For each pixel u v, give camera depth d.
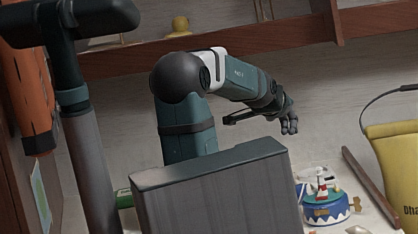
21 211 2.344
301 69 3.012
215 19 3.028
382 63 2.960
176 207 1.758
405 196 2.677
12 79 2.327
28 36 1.786
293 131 2.452
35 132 2.369
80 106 1.751
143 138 3.118
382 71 2.963
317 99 3.016
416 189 2.666
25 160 2.540
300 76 3.016
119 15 1.735
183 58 1.924
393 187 2.703
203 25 3.035
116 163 3.138
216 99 3.067
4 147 2.308
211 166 1.776
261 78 2.227
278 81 3.029
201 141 1.927
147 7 3.063
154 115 3.105
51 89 2.580
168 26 3.054
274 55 3.017
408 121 2.701
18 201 2.338
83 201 1.794
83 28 1.767
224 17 3.023
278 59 3.017
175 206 1.758
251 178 1.779
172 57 1.929
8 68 2.320
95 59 2.919
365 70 2.975
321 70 3.004
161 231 1.760
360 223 2.557
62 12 1.708
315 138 3.024
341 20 2.790
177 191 1.753
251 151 1.807
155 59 2.895
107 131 3.135
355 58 2.975
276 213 1.801
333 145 3.015
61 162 3.170
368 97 2.982
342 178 2.859
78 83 1.746
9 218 2.345
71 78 1.739
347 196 2.603
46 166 2.925
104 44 3.091
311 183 2.834
